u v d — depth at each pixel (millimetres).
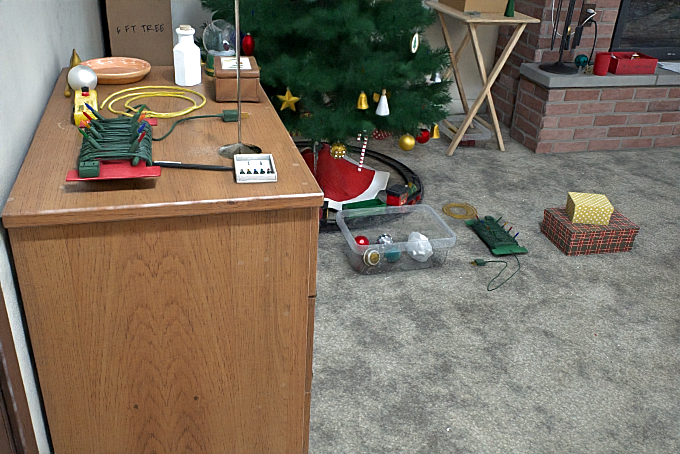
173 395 1083
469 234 2413
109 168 942
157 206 905
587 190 2850
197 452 1157
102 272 943
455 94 3716
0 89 934
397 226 2441
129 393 1057
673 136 3417
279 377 1126
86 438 1076
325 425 1512
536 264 2240
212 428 1140
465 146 3272
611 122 3263
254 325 1060
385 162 3011
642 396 1663
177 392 1082
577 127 3226
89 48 2254
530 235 2434
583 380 1708
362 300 1985
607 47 3354
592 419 1579
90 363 1010
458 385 1662
